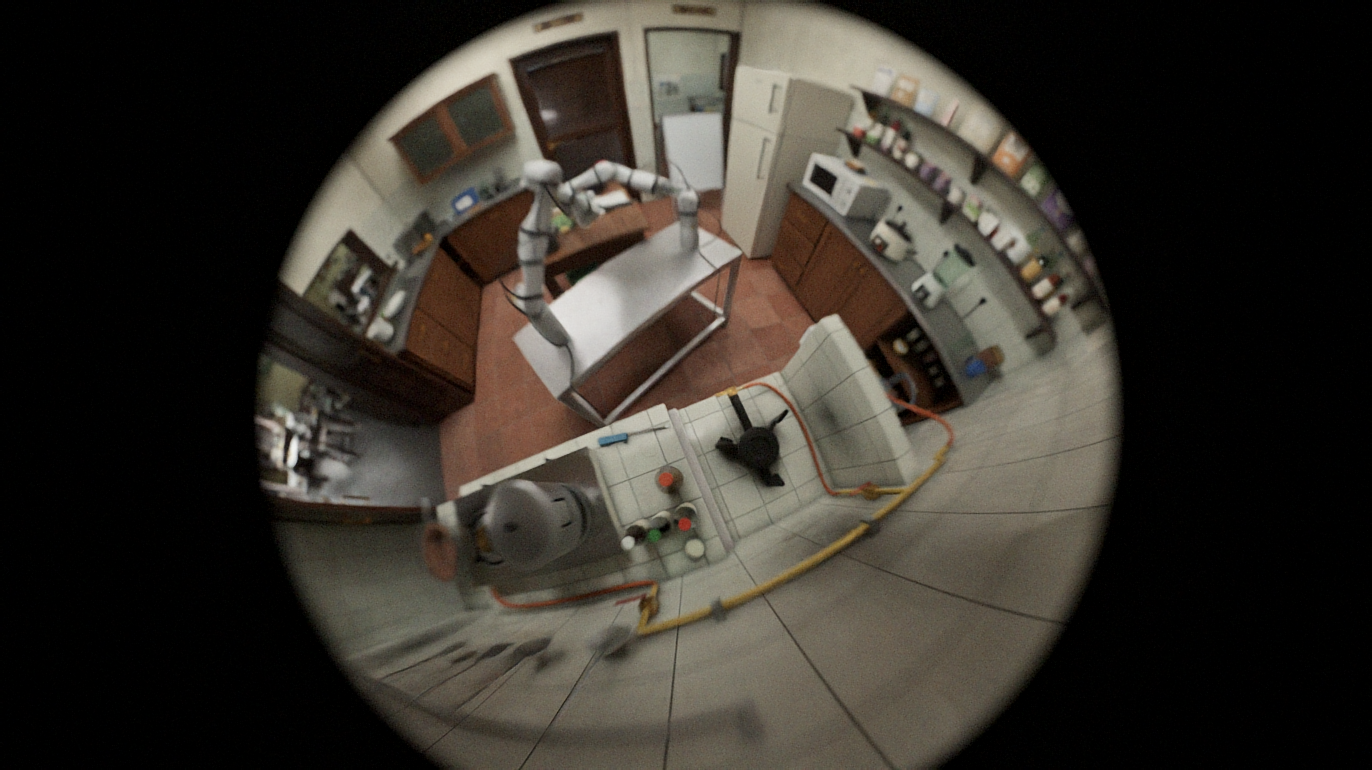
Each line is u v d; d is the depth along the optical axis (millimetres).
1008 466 255
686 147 1590
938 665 90
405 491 1429
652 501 821
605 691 239
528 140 1177
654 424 898
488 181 1335
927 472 478
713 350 1772
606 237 1083
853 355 668
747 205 1598
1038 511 123
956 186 506
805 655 217
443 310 1349
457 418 1643
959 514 280
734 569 638
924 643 127
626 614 547
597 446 876
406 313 959
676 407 1651
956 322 891
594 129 1426
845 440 808
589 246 1075
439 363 1253
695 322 1844
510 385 1716
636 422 901
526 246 554
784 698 159
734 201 1716
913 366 1233
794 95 626
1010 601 79
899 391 1517
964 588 149
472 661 305
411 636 371
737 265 1216
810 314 1871
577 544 684
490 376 1745
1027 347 531
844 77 489
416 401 1265
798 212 1318
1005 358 688
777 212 1556
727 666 254
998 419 435
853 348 675
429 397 1321
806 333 817
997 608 88
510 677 266
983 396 717
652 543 780
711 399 1083
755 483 980
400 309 954
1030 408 310
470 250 1584
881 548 367
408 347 958
